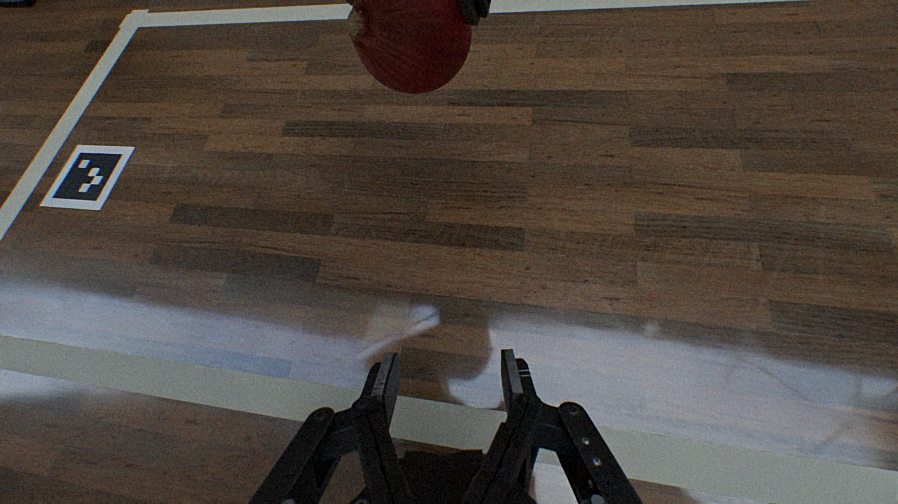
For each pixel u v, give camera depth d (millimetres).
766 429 236
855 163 297
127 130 433
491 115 368
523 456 130
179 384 302
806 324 257
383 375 181
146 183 395
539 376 267
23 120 467
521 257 305
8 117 474
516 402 158
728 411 243
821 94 326
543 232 311
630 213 307
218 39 478
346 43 441
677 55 366
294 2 488
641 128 338
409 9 181
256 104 420
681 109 340
